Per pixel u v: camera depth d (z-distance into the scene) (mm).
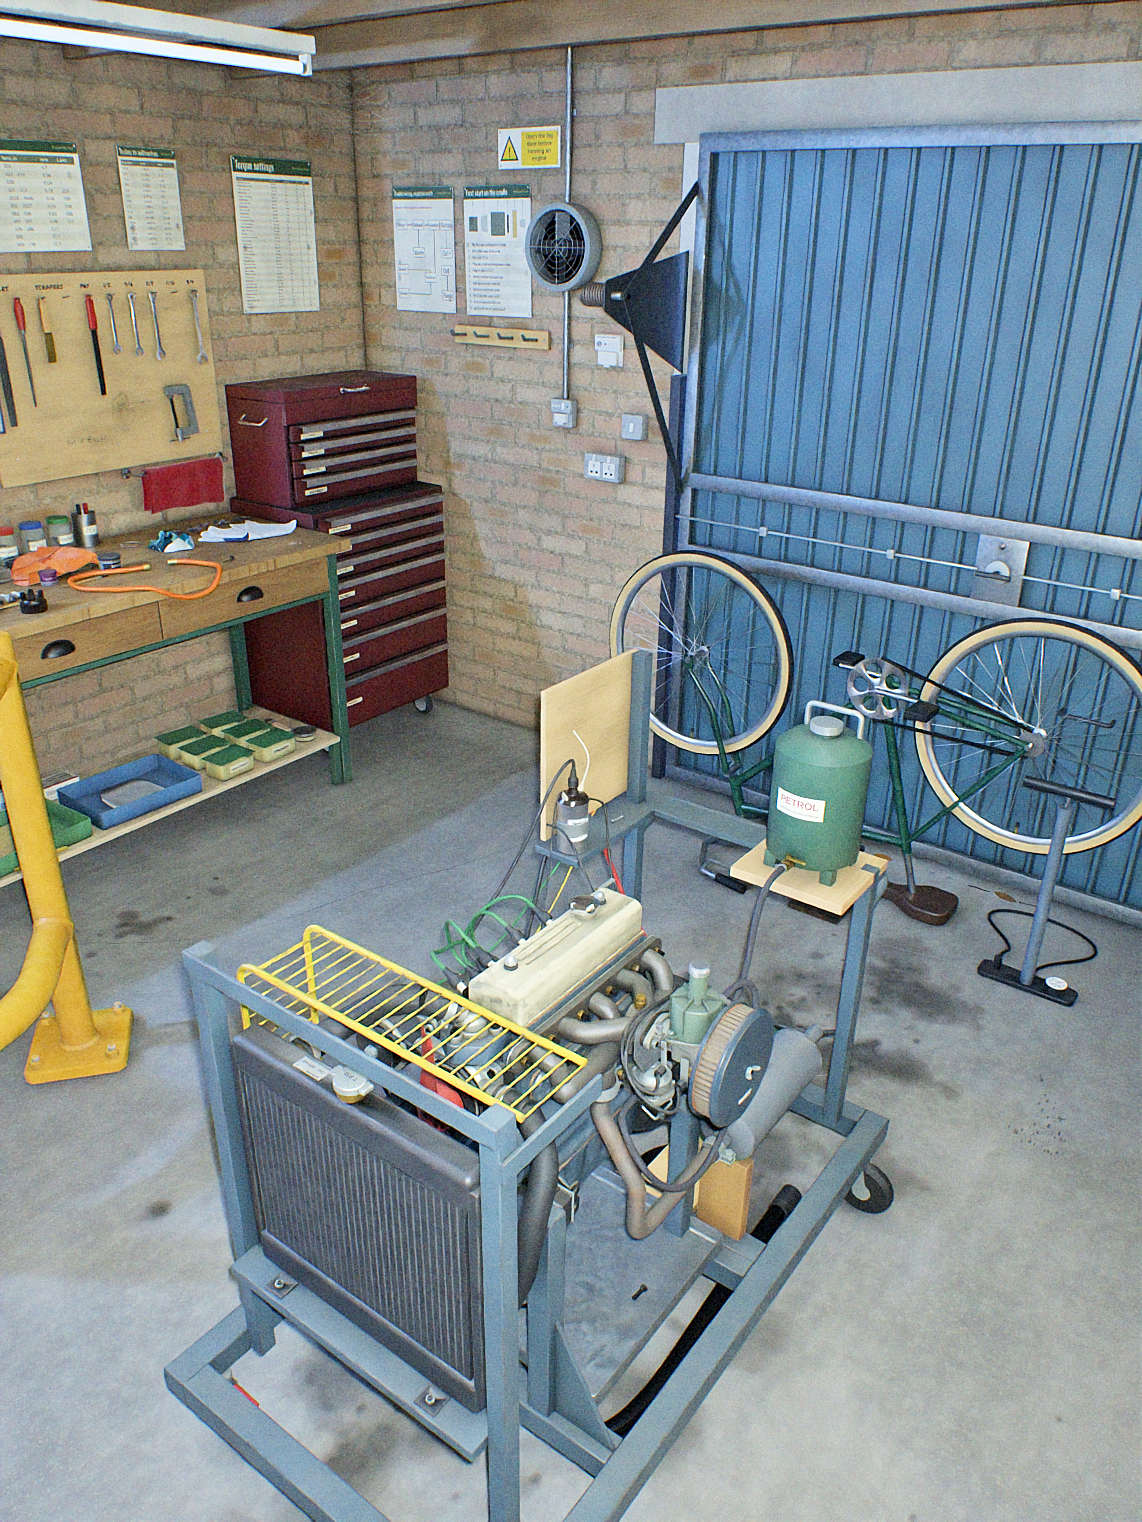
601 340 3773
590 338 3828
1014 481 3147
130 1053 2774
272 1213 1636
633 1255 1992
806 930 3311
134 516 3839
